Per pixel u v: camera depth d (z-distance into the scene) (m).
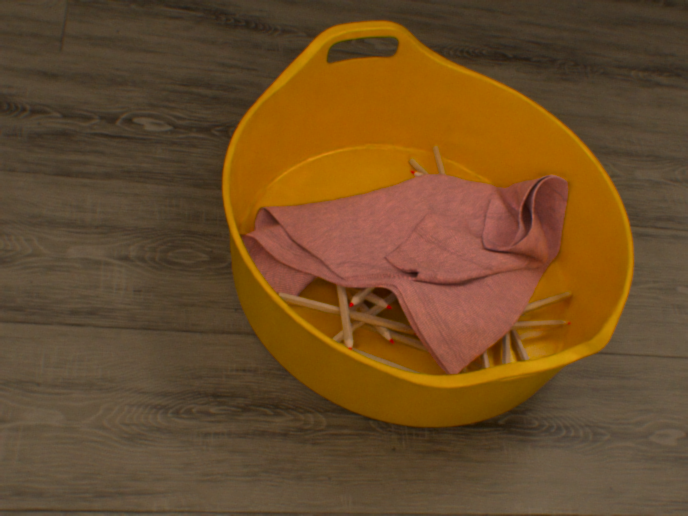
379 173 1.168
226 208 0.925
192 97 1.175
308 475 0.923
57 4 1.213
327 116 1.127
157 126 1.134
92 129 1.109
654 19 1.501
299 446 0.939
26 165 1.057
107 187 1.066
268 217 1.073
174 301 1.001
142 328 0.974
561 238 1.142
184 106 1.163
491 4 1.425
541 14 1.440
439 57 1.121
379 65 1.108
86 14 1.215
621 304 0.971
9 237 0.999
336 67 1.083
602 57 1.414
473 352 0.997
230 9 1.284
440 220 1.083
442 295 0.996
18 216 1.016
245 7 1.293
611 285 1.024
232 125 1.163
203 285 1.021
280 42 1.269
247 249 1.037
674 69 1.438
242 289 0.968
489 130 1.162
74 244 1.013
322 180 1.140
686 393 1.088
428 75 1.129
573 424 1.028
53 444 0.882
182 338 0.978
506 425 1.008
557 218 1.142
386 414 0.950
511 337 1.065
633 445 1.031
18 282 0.971
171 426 0.920
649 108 1.370
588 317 1.044
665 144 1.332
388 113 1.161
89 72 1.159
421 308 0.980
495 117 1.149
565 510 0.966
